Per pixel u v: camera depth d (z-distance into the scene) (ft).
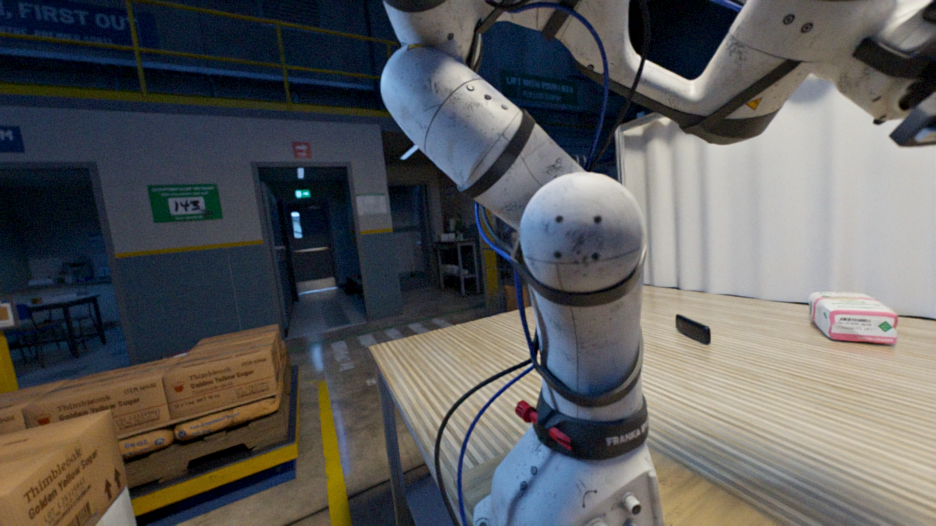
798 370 2.152
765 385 2.021
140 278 10.678
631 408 1.064
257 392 4.891
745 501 1.252
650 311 3.746
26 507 1.725
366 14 21.849
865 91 0.999
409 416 2.091
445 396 2.299
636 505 0.995
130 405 4.213
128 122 10.385
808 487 1.281
